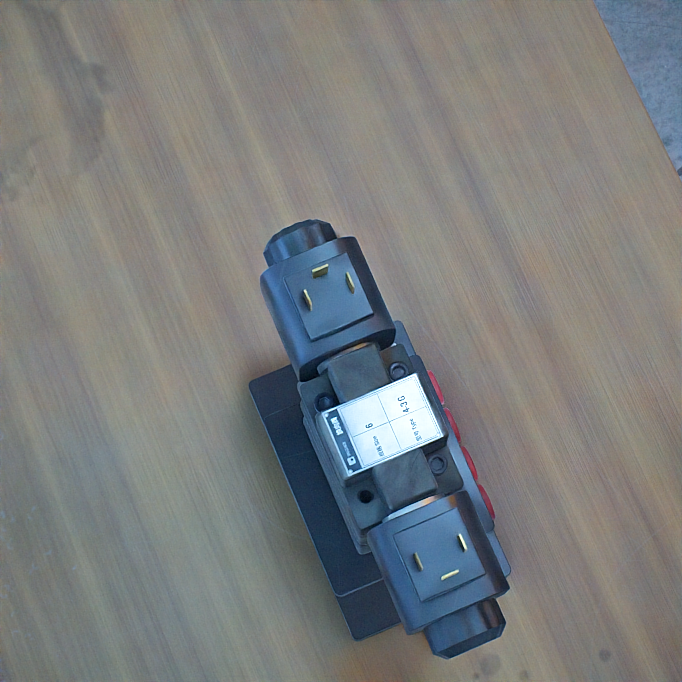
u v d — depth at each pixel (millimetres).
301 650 805
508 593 810
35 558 816
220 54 872
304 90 867
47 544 818
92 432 829
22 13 878
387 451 665
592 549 814
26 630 809
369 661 804
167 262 848
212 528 818
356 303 674
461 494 666
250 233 851
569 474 822
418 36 873
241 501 821
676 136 1754
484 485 822
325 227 700
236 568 814
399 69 869
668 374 833
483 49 871
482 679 801
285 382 816
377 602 792
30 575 814
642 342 837
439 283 844
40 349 839
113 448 828
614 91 866
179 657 805
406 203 853
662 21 1782
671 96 1763
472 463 806
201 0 879
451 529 654
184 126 864
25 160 861
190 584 813
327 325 672
